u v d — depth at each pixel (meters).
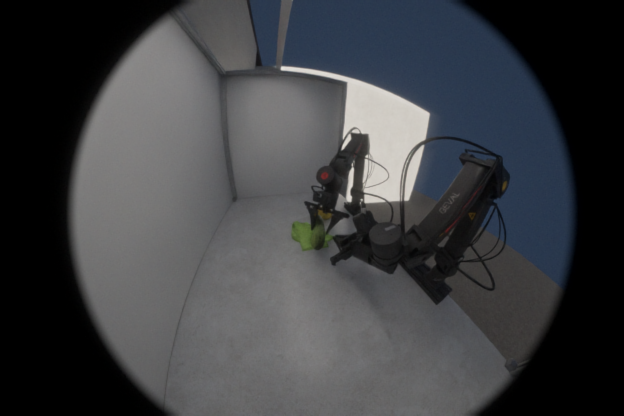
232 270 0.407
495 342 0.429
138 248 0.148
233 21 0.351
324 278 0.426
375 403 0.116
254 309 0.304
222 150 0.703
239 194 0.947
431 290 0.334
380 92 2.006
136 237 0.147
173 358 0.118
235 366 0.164
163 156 0.234
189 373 0.109
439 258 0.314
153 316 0.132
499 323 0.562
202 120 0.421
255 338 0.235
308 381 0.165
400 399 0.113
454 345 0.184
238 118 0.687
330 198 0.402
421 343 0.218
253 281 0.385
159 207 0.231
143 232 0.169
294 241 0.584
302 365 0.196
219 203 0.667
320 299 0.357
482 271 1.275
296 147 0.925
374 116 2.256
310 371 0.185
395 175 3.153
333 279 0.424
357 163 0.651
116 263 0.087
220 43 0.366
